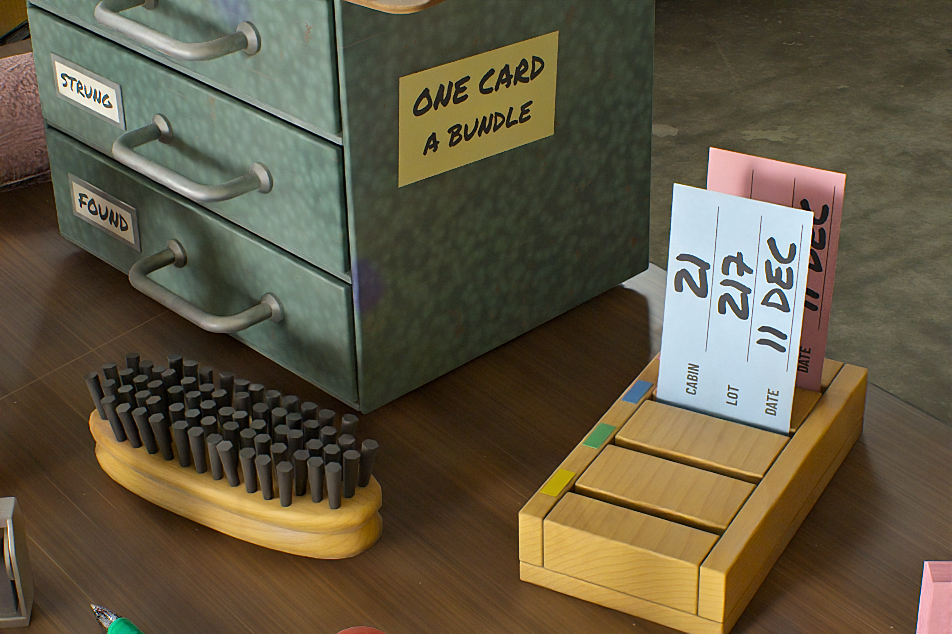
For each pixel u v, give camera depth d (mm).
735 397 815
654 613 751
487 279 897
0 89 1079
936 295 2453
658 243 2591
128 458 817
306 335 877
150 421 800
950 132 2870
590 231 937
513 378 911
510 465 849
